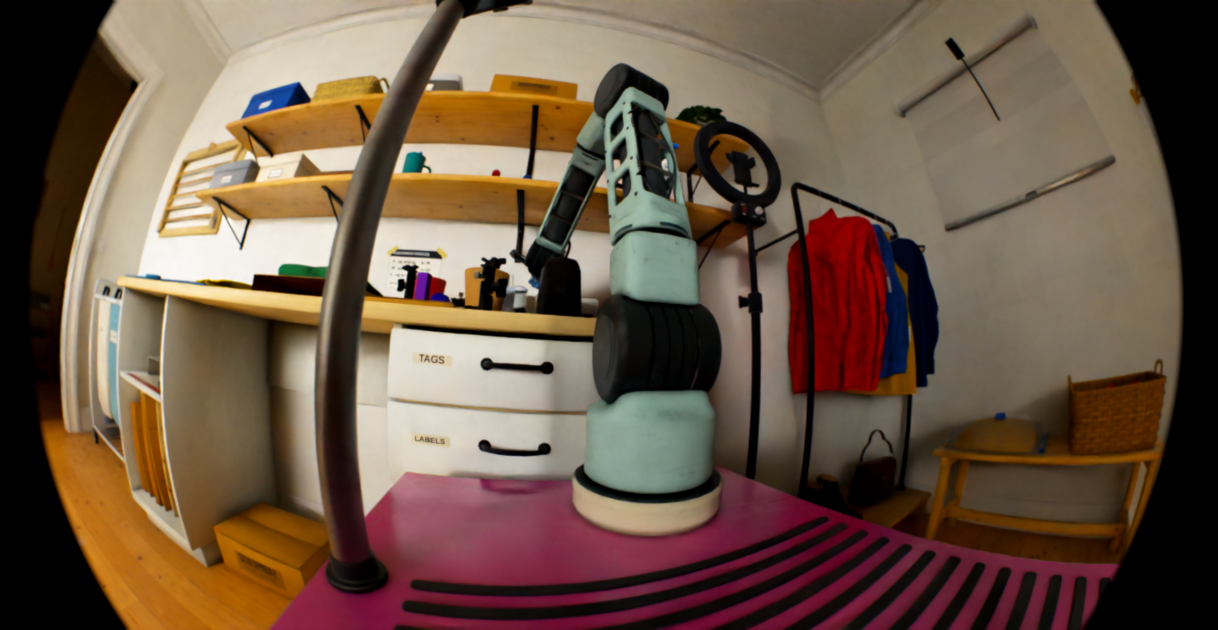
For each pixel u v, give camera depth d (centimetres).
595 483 34.6
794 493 124.2
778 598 15.7
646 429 31.8
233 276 83.2
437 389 49.0
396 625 10.9
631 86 48.3
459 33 125.9
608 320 37.4
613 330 35.8
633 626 14.6
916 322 97.9
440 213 105.2
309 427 85.7
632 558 24.1
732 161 87.0
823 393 136.0
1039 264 50.8
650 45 150.2
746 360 128.4
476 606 15.3
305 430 84.9
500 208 103.2
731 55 161.1
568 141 118.1
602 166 62.9
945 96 83.5
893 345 87.2
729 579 19.3
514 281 113.1
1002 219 68.6
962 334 92.5
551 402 52.9
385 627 10.5
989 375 75.0
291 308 43.1
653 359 34.2
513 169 119.7
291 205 84.9
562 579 20.3
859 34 115.1
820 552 20.4
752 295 80.1
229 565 30.7
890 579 13.0
